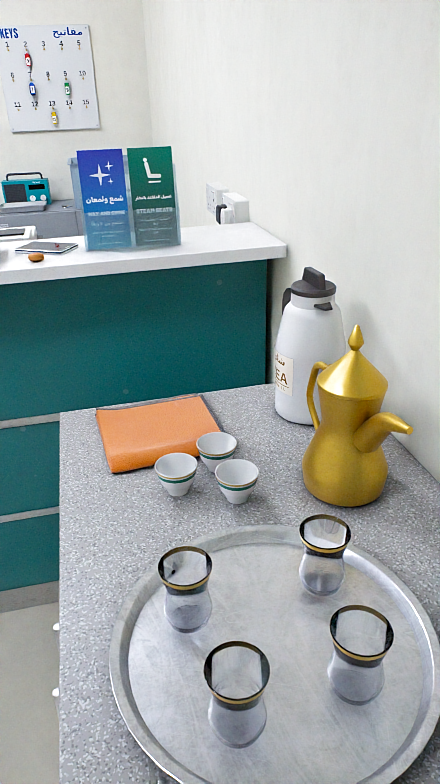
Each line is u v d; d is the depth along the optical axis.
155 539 0.761
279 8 1.204
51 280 1.351
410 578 0.689
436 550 0.728
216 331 1.510
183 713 0.545
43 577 1.748
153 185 1.300
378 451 0.796
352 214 1.010
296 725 0.531
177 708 0.549
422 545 0.736
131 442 0.951
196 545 0.725
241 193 1.664
